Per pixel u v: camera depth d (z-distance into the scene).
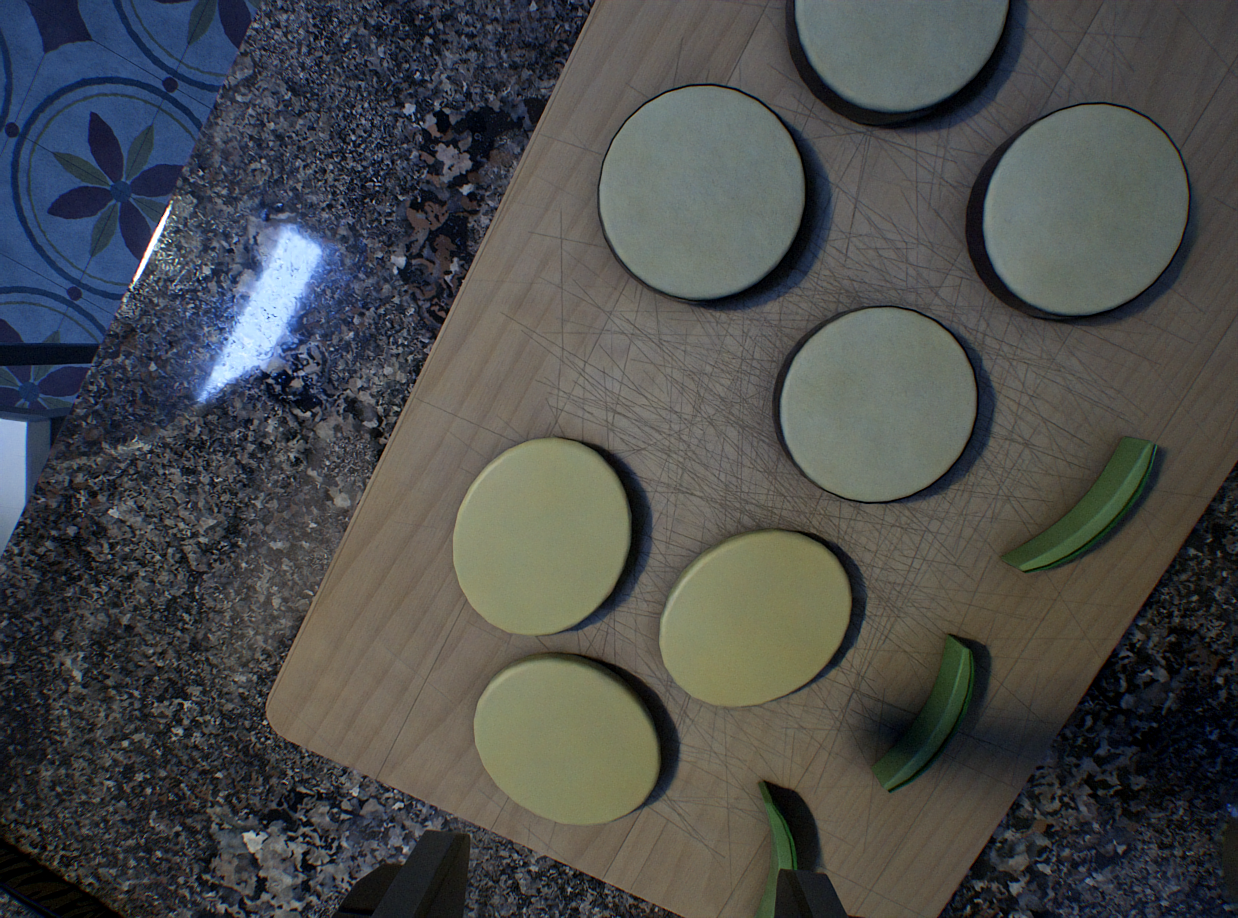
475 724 0.196
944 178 0.181
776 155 0.170
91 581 0.219
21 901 0.224
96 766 0.229
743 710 0.204
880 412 0.180
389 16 0.195
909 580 0.198
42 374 1.109
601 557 0.188
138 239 1.079
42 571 0.218
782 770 0.207
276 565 0.219
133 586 0.219
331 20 0.195
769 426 0.191
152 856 0.234
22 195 1.067
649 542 0.196
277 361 0.209
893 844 0.211
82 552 0.217
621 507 0.186
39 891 0.228
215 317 0.207
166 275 0.205
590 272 0.184
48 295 1.090
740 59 0.177
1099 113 0.169
